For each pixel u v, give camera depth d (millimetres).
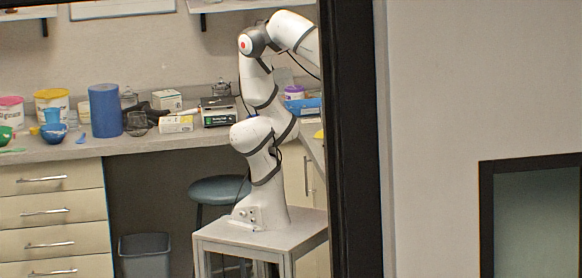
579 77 2149
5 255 5608
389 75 2116
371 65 2253
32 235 5600
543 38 2125
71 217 5602
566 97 2156
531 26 2117
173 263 6318
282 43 4502
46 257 5635
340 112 2274
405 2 2086
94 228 5629
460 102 2140
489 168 2173
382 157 2313
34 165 5519
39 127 5732
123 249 6066
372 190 2315
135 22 5981
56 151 5475
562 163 2184
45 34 5931
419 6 2090
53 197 5568
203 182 5780
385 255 2363
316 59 4460
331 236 2386
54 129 5617
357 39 2238
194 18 6013
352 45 2239
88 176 5564
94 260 5668
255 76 4633
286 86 5955
